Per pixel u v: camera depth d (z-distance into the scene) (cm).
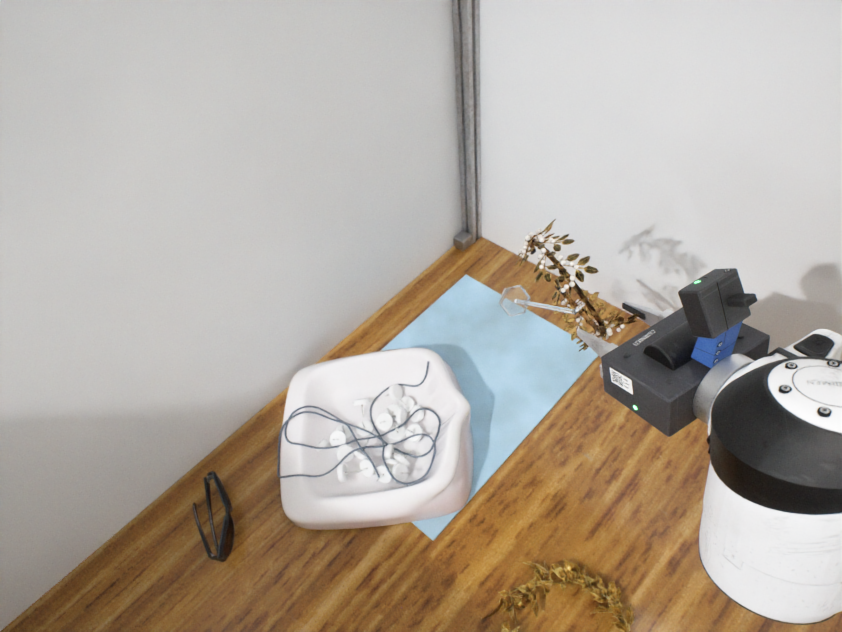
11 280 57.9
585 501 82.8
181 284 73.5
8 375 62.8
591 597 74.9
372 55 77.0
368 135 84.2
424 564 80.2
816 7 55.7
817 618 34.5
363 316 107.7
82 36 51.5
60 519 78.9
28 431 68.2
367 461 86.6
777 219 72.0
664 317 55.7
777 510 30.2
